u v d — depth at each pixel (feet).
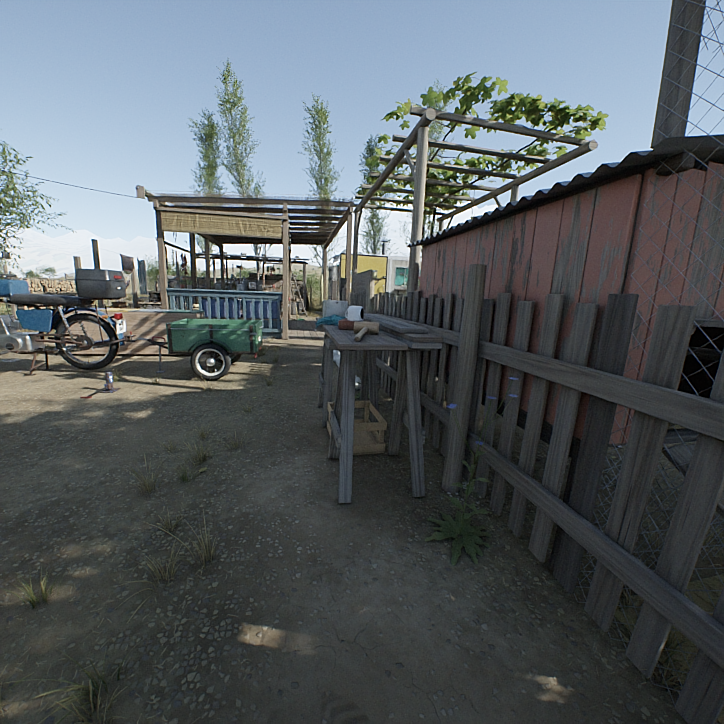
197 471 5.389
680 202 2.708
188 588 3.239
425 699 2.393
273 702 2.333
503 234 4.437
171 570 3.350
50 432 6.485
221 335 10.825
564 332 3.425
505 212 4.315
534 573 3.603
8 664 2.422
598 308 3.026
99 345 11.467
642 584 2.413
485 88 7.283
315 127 56.046
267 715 2.253
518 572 3.613
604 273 2.961
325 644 2.773
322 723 2.224
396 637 2.858
